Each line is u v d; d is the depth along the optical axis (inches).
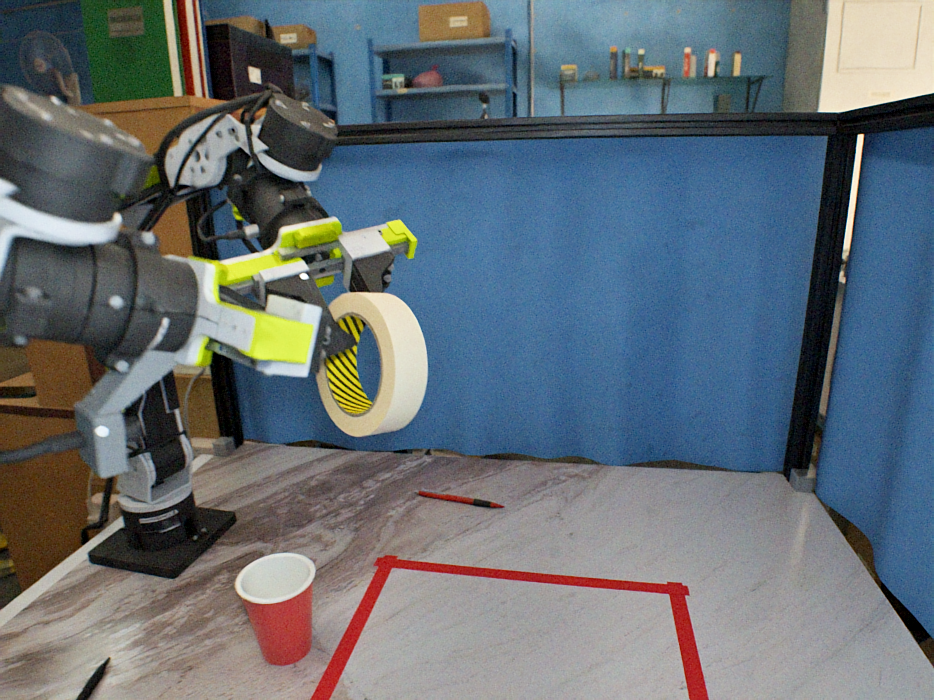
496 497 36.73
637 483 37.91
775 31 130.90
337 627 26.24
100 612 27.08
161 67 64.22
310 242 19.55
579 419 40.94
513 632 25.77
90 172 10.14
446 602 27.72
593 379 39.61
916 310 26.89
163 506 30.37
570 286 38.24
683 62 132.19
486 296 38.98
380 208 38.41
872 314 30.65
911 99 23.69
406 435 43.15
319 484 38.69
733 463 39.08
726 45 133.69
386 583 29.11
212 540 32.33
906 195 27.79
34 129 9.51
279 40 141.36
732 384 37.83
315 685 23.13
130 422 13.50
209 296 13.19
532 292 38.53
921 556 25.20
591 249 37.33
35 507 58.89
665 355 38.49
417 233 38.81
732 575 28.92
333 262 20.35
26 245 10.51
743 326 36.61
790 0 128.48
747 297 36.07
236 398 43.62
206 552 31.67
